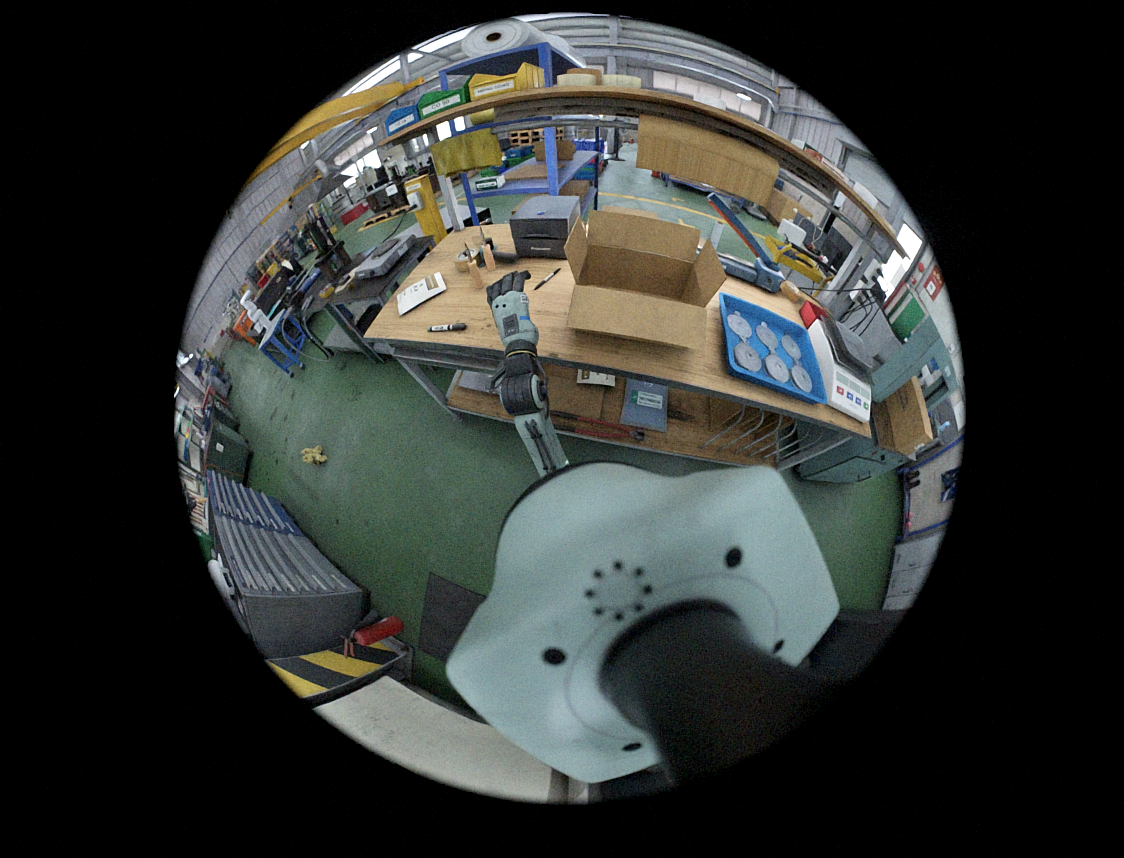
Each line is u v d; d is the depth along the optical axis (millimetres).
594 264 649
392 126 276
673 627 61
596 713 51
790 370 582
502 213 2752
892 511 853
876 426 541
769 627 61
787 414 553
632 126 372
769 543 81
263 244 3438
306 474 1290
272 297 1344
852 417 511
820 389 517
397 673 674
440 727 300
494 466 1348
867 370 463
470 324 676
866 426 490
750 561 79
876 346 685
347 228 4282
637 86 222
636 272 643
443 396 1241
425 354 738
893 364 427
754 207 3270
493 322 674
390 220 3467
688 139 341
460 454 1379
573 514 114
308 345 1952
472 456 1373
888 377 469
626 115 371
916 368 277
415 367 974
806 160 205
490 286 515
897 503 861
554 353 620
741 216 3043
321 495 1229
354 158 3658
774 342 622
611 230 555
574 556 95
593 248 600
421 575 1071
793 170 300
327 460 1350
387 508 1230
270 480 1225
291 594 391
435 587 1039
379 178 7786
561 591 84
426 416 1486
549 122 395
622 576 83
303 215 3115
